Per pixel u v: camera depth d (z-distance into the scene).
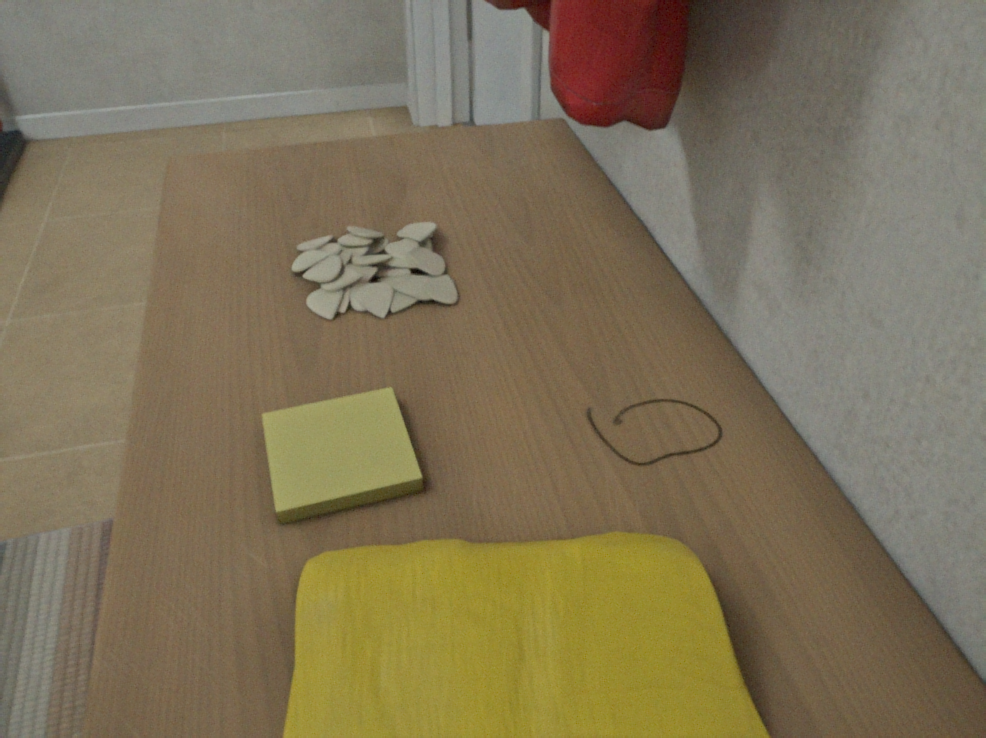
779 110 0.445
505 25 1.746
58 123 1.827
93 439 1.114
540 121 0.800
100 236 1.522
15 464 1.078
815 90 0.411
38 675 0.838
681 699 0.322
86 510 1.018
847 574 0.394
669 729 0.312
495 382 0.502
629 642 0.334
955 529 0.361
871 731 0.335
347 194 0.687
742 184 0.496
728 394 0.494
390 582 0.348
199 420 0.476
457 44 1.796
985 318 0.326
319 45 1.863
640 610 0.343
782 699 0.346
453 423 0.474
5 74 1.749
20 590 0.916
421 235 0.608
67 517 1.010
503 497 0.431
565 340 0.534
